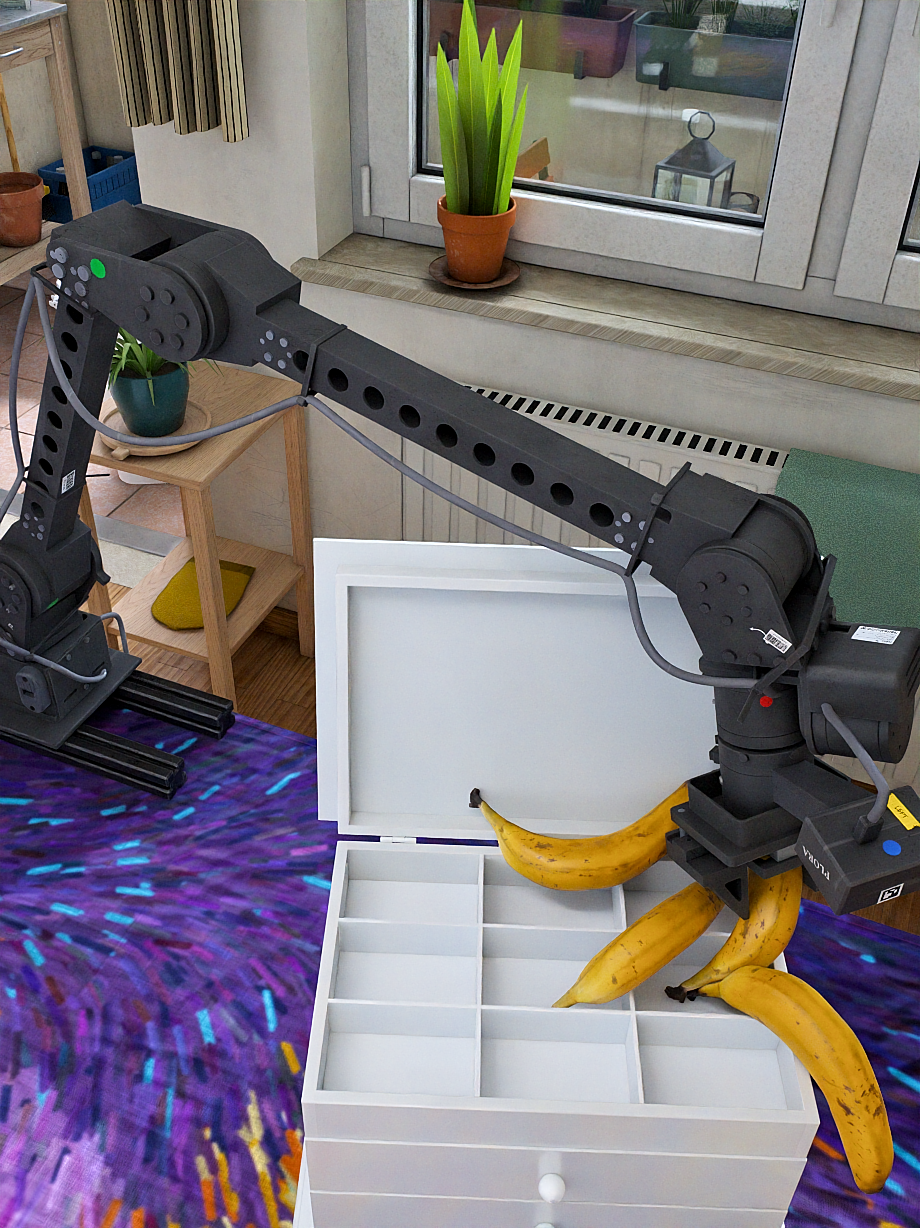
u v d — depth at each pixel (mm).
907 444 1813
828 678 670
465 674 822
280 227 2017
